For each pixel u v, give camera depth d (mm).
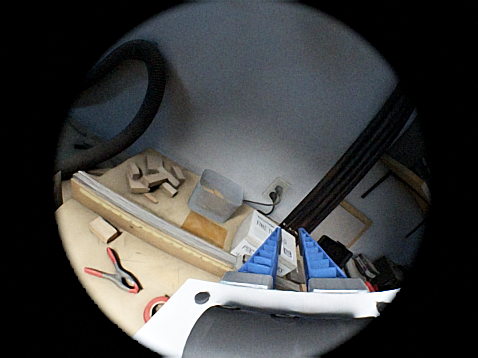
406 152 505
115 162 573
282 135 614
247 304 60
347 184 586
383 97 504
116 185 434
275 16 428
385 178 643
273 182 715
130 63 523
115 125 648
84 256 274
